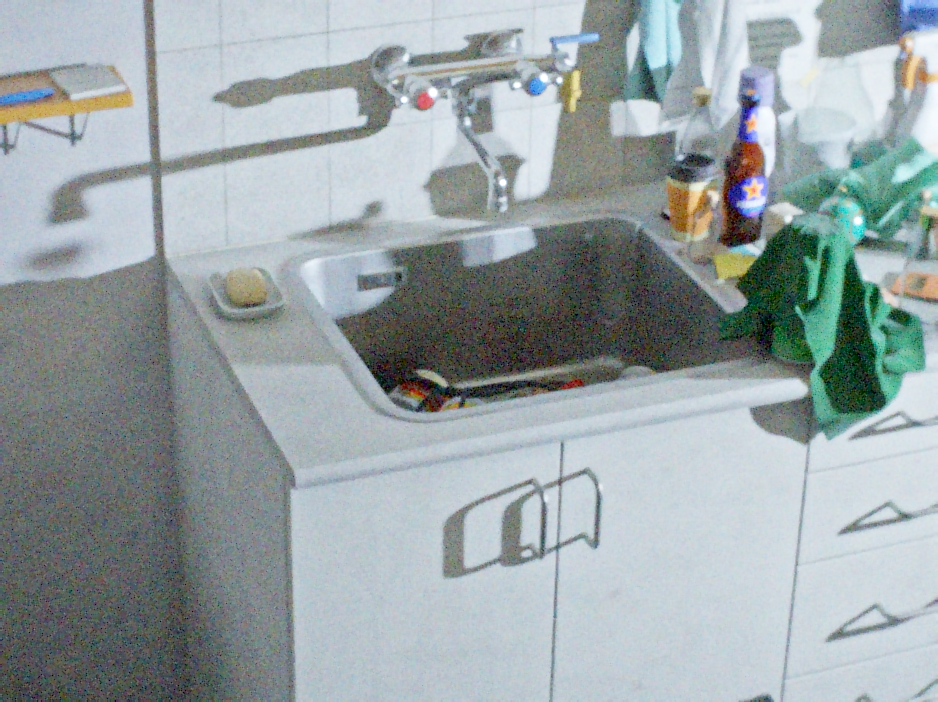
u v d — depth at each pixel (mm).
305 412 2810
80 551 3359
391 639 2889
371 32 3142
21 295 3140
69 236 3127
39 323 3169
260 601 2964
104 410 3268
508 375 3370
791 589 3096
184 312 3121
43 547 3334
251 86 3114
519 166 3322
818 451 3001
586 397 2852
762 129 3238
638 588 2996
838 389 2921
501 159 3306
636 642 3038
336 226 3259
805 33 3392
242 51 3086
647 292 3296
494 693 2990
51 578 3362
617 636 3021
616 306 3374
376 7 3128
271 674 2972
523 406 2827
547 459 2848
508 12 3203
